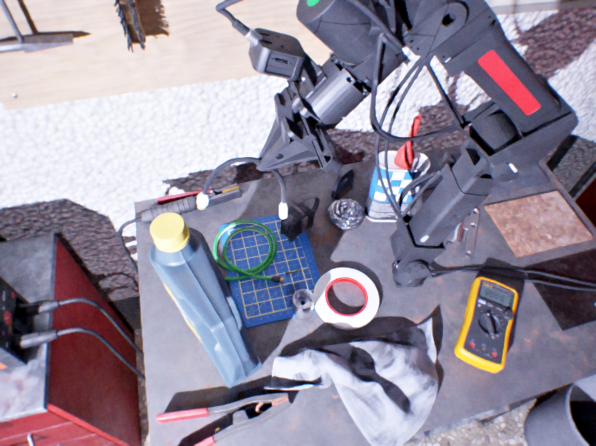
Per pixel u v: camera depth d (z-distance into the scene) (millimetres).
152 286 823
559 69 1113
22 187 948
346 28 373
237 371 626
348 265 871
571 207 990
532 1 949
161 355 747
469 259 893
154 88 820
